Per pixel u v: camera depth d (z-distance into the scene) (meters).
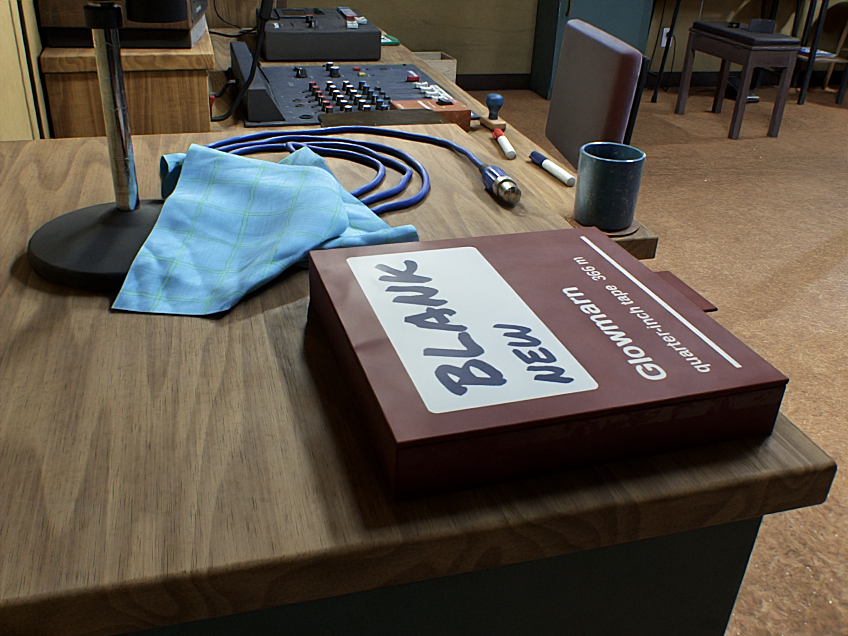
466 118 1.394
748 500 0.364
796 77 5.467
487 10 4.754
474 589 0.350
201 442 0.366
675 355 0.390
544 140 4.056
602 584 0.373
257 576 0.304
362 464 0.357
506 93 4.934
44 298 0.480
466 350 0.386
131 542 0.309
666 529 0.357
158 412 0.384
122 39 1.125
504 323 0.411
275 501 0.333
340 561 0.312
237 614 0.319
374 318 0.410
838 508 1.692
